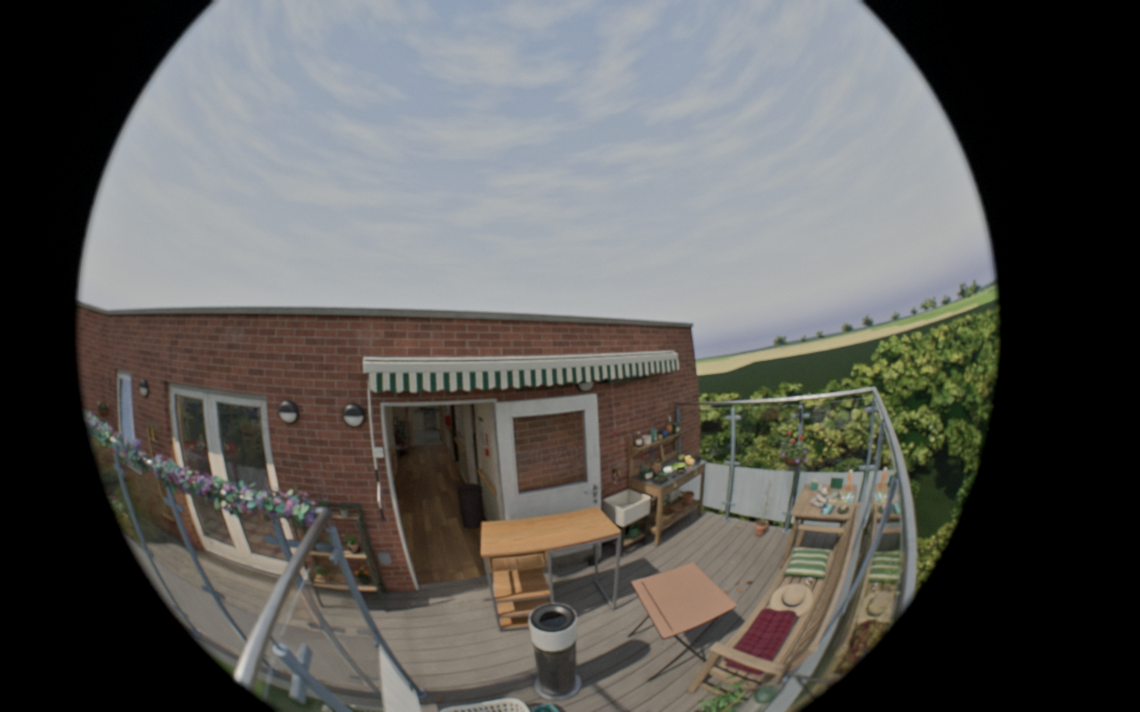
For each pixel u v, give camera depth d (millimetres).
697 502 2782
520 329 2724
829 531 773
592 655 916
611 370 2795
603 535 1575
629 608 1403
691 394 3753
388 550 1697
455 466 6153
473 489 3360
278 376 1619
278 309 1676
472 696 492
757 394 30185
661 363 3167
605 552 2414
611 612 1398
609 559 2258
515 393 2574
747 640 408
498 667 820
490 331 2586
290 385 1665
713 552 1850
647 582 1164
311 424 1694
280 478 1408
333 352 1912
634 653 852
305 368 1764
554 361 2526
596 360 2737
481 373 2211
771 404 27073
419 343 2276
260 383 1511
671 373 3604
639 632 1073
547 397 2709
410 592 1604
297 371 1721
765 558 1356
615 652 907
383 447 1952
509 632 1235
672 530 2570
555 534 1667
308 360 1789
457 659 854
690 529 2466
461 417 5038
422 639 1002
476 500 3285
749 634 446
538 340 2787
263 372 1545
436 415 11397
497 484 2513
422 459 6603
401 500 3865
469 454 4609
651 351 3487
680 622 709
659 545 2320
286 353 1693
